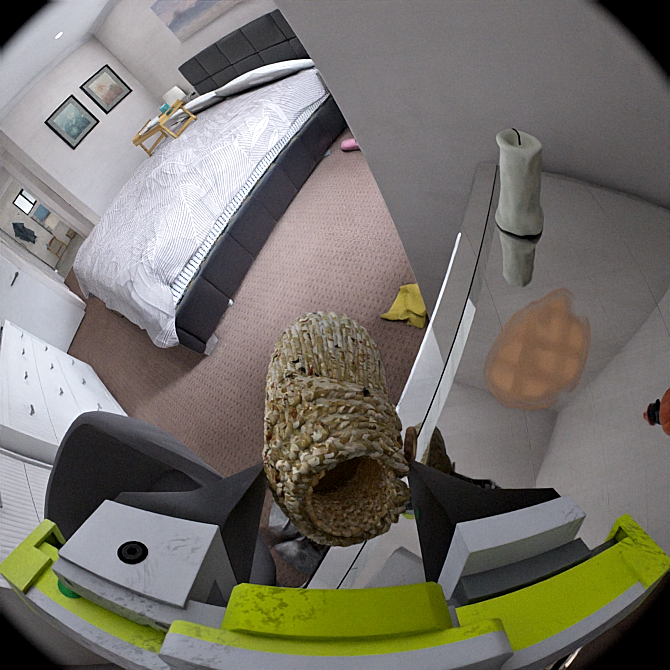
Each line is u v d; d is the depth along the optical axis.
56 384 1.316
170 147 1.749
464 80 0.286
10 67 0.744
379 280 1.363
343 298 1.405
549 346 0.243
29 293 2.238
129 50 1.971
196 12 1.481
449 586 0.060
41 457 0.731
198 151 1.510
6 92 1.027
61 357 1.829
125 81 2.356
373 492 0.116
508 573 0.052
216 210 1.419
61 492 0.442
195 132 1.762
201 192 1.323
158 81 2.468
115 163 2.748
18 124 1.526
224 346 1.603
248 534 0.090
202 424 1.451
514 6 0.147
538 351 0.246
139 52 2.010
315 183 1.884
